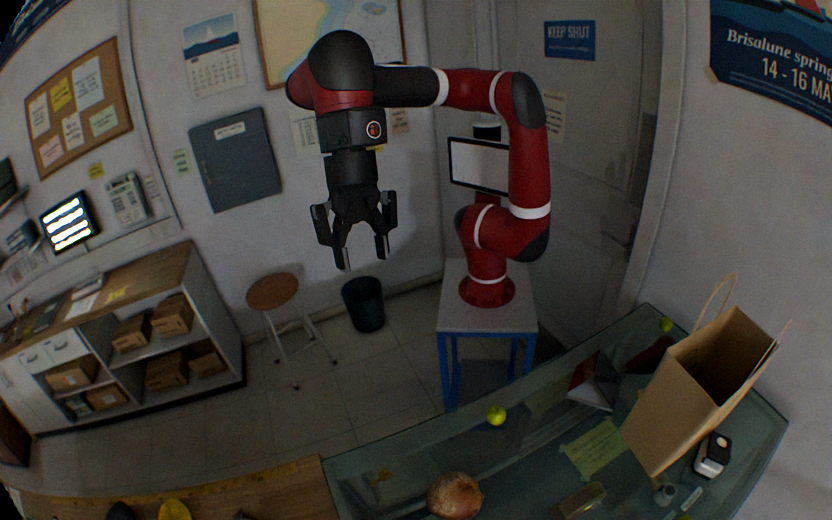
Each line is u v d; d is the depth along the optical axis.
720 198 0.645
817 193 0.382
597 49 0.922
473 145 0.952
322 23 1.434
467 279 1.238
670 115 0.690
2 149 0.685
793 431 0.470
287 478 0.605
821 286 0.408
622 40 0.819
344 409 1.755
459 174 1.042
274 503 0.552
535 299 1.800
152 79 1.182
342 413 1.733
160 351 1.483
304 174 1.839
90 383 1.320
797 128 0.385
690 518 0.378
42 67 0.693
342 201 0.458
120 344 1.411
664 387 0.468
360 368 1.998
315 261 2.141
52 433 1.225
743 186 0.572
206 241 1.747
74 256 1.317
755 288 0.598
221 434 1.584
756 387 0.611
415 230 2.358
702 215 0.710
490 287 1.162
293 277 1.769
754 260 0.589
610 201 1.132
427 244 2.460
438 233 2.454
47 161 0.981
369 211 0.493
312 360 2.065
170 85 1.251
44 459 1.006
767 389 0.575
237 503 0.540
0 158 0.695
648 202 0.856
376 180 0.469
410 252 2.431
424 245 2.453
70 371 1.218
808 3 0.181
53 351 1.076
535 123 0.658
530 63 1.240
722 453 0.436
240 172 1.575
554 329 1.707
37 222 1.073
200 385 1.739
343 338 2.217
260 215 1.835
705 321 0.769
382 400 1.798
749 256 0.601
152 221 1.528
